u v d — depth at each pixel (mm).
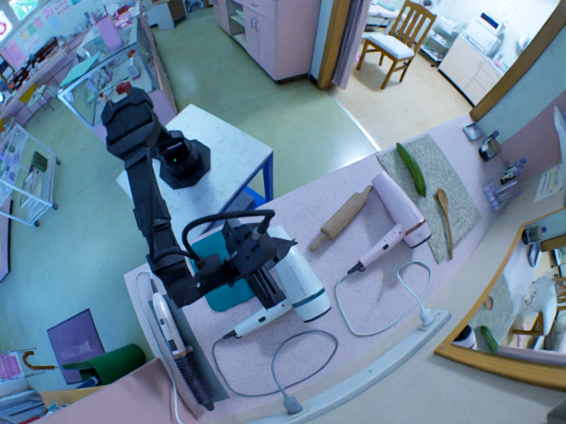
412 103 1796
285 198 503
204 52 2038
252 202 1164
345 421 207
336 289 432
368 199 505
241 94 1742
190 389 321
